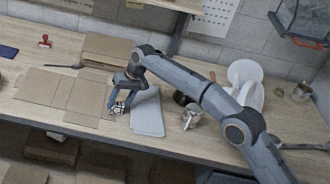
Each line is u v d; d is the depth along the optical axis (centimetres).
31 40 172.2
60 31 184.8
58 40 177.1
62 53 168.3
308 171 135.4
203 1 171.0
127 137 131.2
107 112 139.9
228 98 101.3
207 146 135.7
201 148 134.1
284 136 150.0
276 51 181.9
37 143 198.1
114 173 188.5
